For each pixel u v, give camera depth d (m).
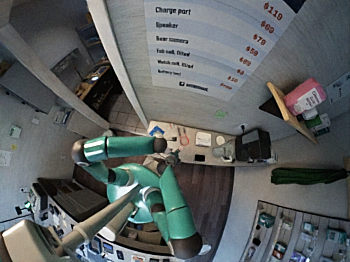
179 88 0.409
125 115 1.793
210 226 1.067
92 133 1.263
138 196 0.520
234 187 1.283
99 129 1.450
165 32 0.175
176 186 0.244
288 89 0.192
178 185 0.255
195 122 0.733
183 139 0.777
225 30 0.134
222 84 0.330
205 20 0.124
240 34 0.127
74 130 0.850
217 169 1.538
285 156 0.538
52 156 0.636
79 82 1.019
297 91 0.113
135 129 1.697
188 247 0.091
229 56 0.208
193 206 1.246
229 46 0.176
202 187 1.394
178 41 0.201
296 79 0.132
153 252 0.340
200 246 0.094
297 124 0.150
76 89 0.977
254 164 0.732
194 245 0.095
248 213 0.726
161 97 0.501
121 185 0.468
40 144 0.428
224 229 0.951
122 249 0.291
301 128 0.150
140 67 0.315
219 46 0.188
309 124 0.154
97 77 1.082
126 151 0.237
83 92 0.952
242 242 0.476
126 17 0.116
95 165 0.226
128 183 0.504
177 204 0.184
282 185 0.459
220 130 0.792
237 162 0.732
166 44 0.215
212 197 1.323
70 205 0.436
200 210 1.216
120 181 0.451
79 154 0.158
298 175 0.278
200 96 0.440
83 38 0.620
